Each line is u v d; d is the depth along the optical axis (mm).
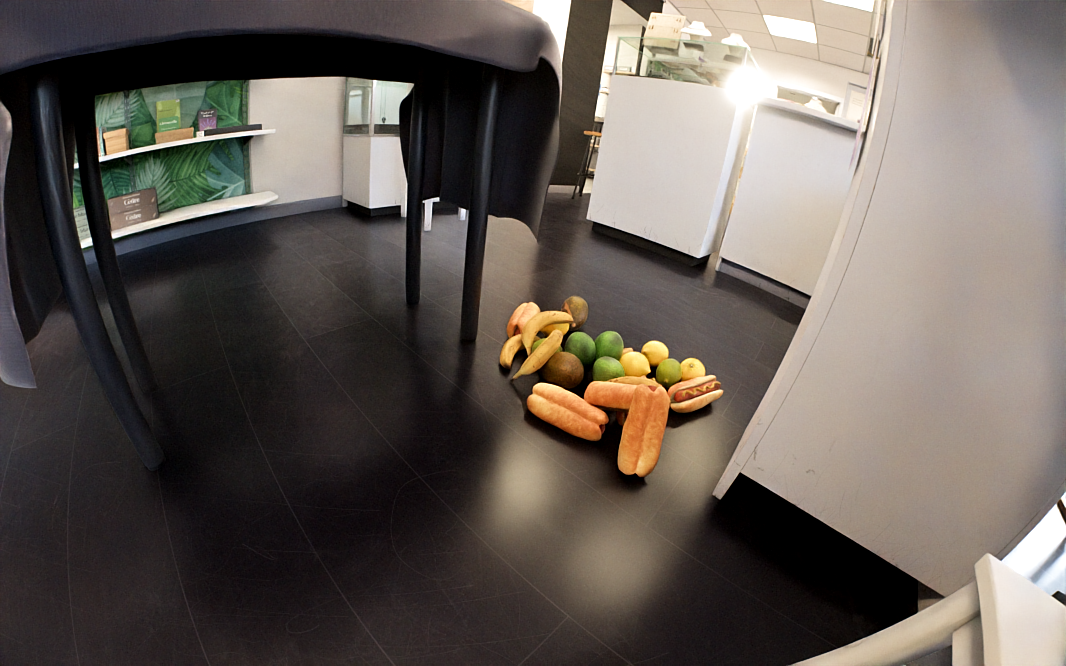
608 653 340
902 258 287
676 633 360
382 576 392
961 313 246
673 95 1484
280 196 1700
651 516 516
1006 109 135
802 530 491
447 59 751
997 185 175
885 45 234
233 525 395
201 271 1063
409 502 492
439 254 1392
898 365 317
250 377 655
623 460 567
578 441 642
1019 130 132
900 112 233
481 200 707
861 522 380
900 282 295
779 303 1524
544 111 659
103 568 266
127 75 344
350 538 427
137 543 317
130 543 312
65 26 111
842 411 382
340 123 1741
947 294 255
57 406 438
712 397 748
